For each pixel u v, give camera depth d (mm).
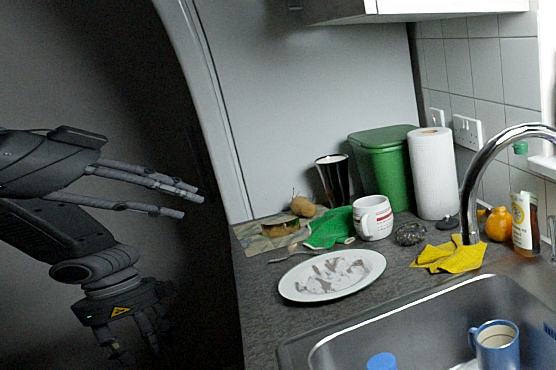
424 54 1355
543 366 812
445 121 1339
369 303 813
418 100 1495
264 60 1177
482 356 799
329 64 1277
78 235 1150
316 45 1246
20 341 1526
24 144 786
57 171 796
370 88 1360
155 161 1533
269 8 1159
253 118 1191
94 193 1488
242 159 1195
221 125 1152
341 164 1204
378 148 1136
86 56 1424
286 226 1099
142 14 1454
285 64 1210
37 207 1128
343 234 1068
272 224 1084
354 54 1312
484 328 851
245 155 1197
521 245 938
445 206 1151
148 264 1589
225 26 1112
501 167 1119
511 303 876
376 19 978
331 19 907
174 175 1567
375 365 640
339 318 772
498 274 884
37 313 1519
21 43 1386
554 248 816
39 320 1525
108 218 1515
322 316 779
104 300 1174
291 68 1221
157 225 1575
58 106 1424
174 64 1507
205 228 1652
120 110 1470
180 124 1546
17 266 1476
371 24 1322
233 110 1159
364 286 833
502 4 854
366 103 1362
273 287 876
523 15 906
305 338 718
